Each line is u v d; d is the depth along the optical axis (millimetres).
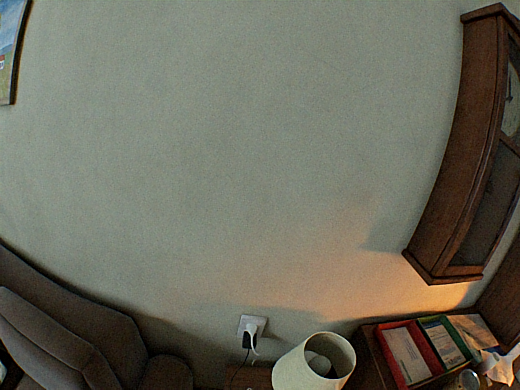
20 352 206
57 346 257
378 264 480
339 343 449
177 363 528
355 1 279
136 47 313
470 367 309
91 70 321
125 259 482
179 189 412
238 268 479
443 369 327
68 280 539
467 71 285
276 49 322
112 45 306
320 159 390
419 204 422
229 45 320
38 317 288
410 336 487
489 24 183
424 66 315
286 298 516
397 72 325
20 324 236
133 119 363
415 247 429
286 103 356
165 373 472
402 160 387
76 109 348
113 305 562
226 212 429
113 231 452
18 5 193
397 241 457
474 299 602
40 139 367
